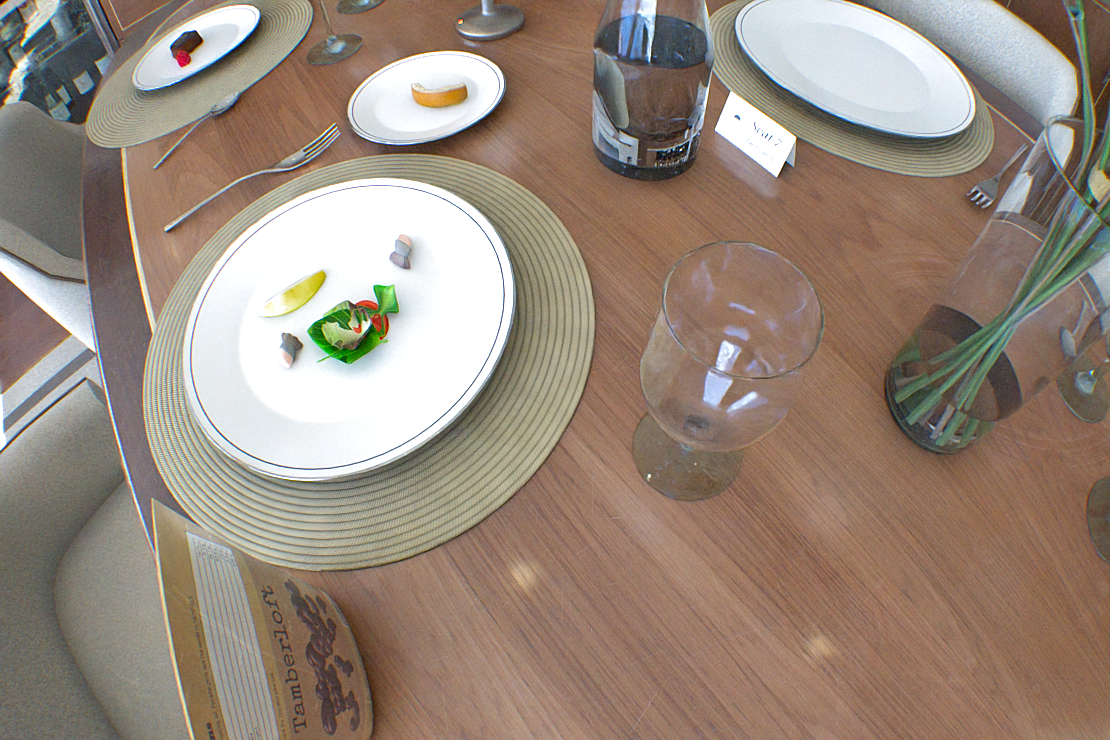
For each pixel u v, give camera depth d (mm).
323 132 557
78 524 615
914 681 315
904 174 538
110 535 620
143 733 496
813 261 480
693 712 317
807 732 305
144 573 598
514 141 553
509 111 577
